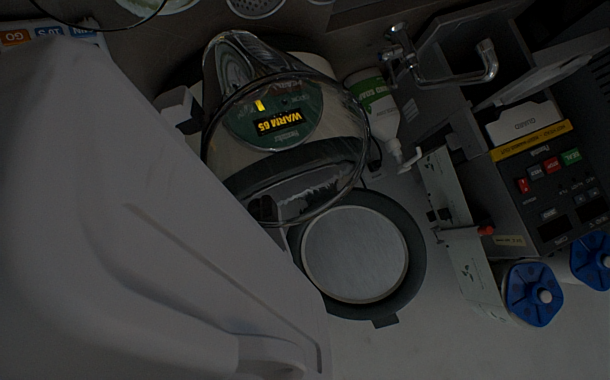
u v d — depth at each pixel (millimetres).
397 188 993
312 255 781
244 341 101
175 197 98
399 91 829
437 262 971
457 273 795
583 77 701
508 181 626
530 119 661
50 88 65
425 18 634
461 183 751
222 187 130
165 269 88
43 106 61
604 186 741
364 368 887
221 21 424
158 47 424
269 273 147
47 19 316
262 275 140
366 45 644
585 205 642
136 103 94
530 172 633
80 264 54
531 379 952
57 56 71
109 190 75
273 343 105
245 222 139
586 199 646
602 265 691
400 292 732
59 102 65
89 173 68
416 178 902
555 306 678
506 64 748
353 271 765
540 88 640
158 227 89
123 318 57
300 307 173
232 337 83
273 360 103
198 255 102
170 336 65
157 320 64
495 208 680
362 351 894
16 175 52
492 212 692
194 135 454
